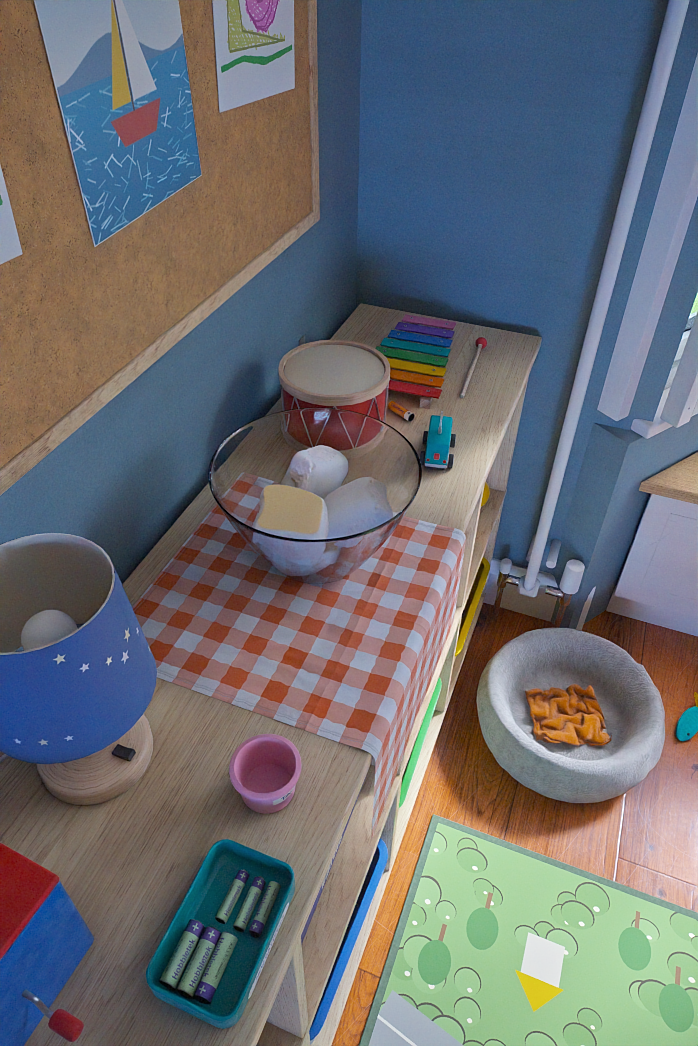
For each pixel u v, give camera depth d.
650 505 1.627
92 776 0.700
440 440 1.058
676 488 1.558
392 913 1.360
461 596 1.359
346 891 1.000
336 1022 1.182
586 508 1.618
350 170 1.325
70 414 0.750
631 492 1.590
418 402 1.225
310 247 1.247
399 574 0.932
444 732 1.641
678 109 1.124
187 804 0.705
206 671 0.819
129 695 0.621
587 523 1.633
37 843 0.676
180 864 0.664
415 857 1.436
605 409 1.468
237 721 0.773
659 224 1.224
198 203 0.876
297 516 0.848
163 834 0.684
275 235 1.084
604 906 1.369
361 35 1.221
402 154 1.315
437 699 1.459
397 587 0.915
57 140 0.647
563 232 1.297
